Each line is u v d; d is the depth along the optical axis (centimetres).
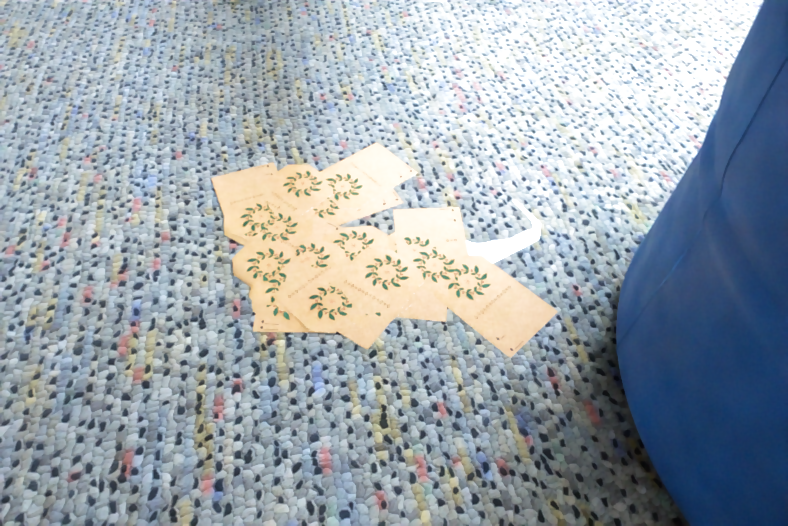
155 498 29.4
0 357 34.5
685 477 26.8
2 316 36.4
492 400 33.3
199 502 29.3
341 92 52.9
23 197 43.2
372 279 38.6
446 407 33.0
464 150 47.8
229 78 54.0
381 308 37.1
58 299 37.3
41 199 43.2
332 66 55.6
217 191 43.9
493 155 47.5
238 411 32.6
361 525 28.8
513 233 41.9
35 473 30.1
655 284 29.3
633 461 31.2
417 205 43.5
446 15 62.6
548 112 51.5
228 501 29.4
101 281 38.3
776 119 19.3
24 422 31.9
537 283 38.9
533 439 31.8
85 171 45.2
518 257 40.4
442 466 30.8
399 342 35.7
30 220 41.7
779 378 20.8
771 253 19.7
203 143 47.7
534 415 32.8
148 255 39.8
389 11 62.9
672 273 27.5
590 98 53.0
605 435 32.1
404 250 40.4
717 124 24.8
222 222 42.0
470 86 53.9
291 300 37.4
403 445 31.5
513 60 57.0
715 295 23.8
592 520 29.1
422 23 61.3
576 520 29.1
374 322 36.4
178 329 36.0
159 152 46.9
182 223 41.9
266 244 40.5
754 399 22.0
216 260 39.7
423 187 44.8
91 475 30.1
